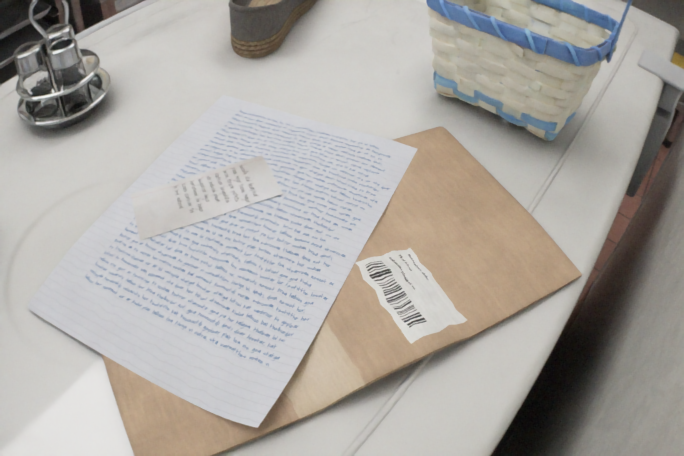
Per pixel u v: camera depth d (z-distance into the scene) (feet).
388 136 1.675
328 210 1.397
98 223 1.366
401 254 1.334
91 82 1.830
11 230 1.356
